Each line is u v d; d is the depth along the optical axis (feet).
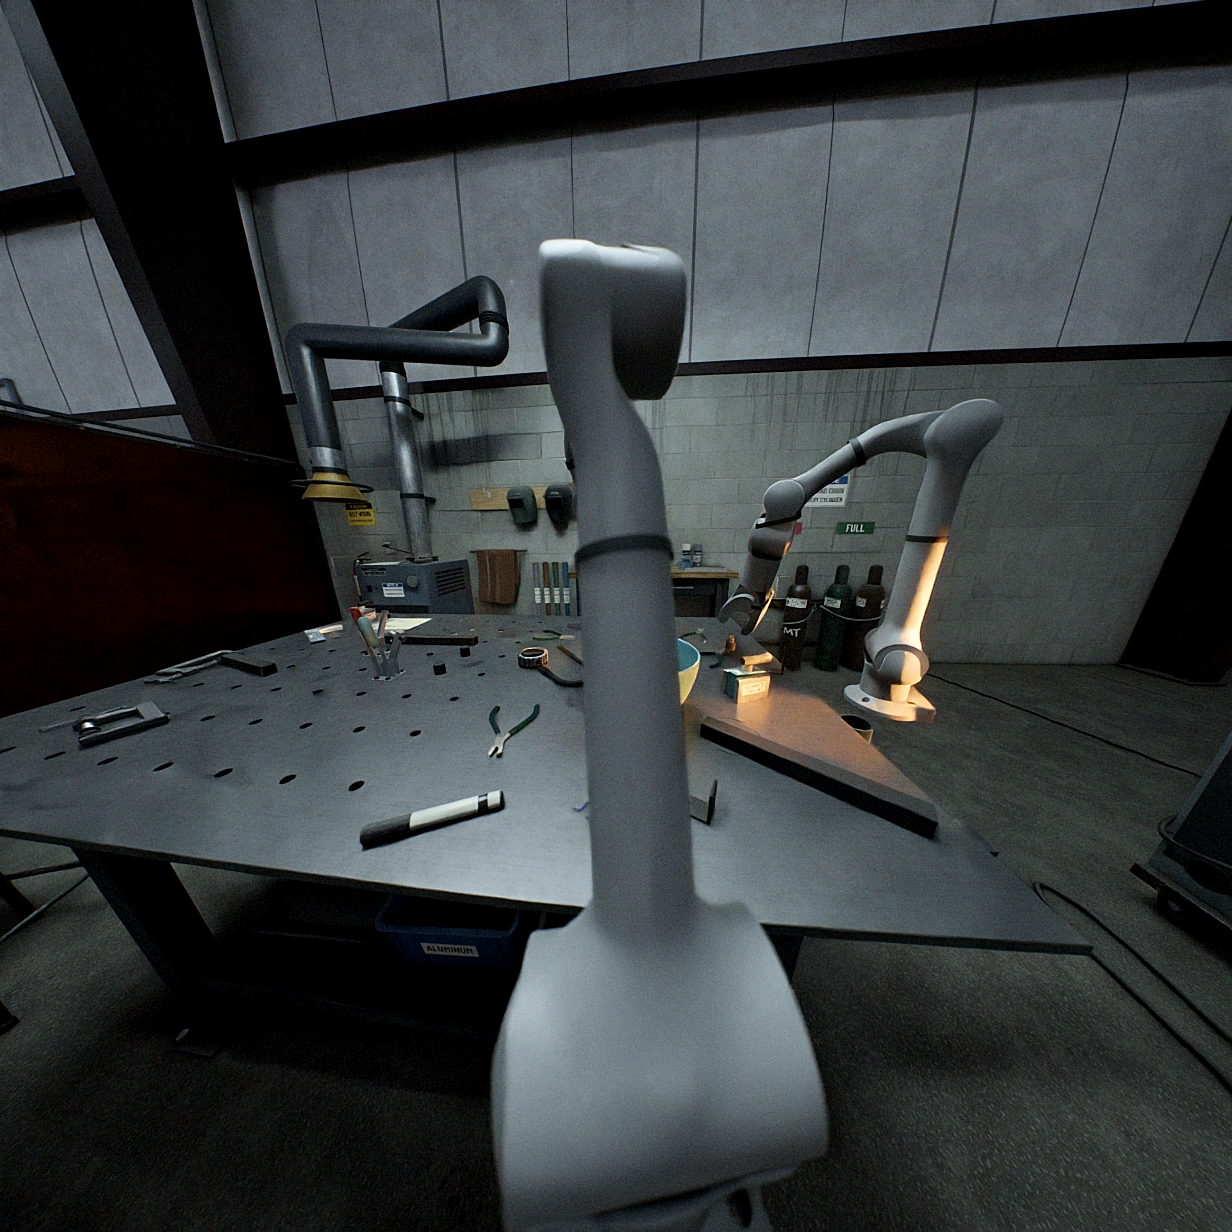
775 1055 0.305
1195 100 5.435
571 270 0.420
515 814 1.032
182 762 1.263
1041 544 7.254
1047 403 6.512
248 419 7.487
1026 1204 1.483
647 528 0.410
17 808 1.027
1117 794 3.934
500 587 8.375
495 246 7.118
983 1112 1.749
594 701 0.392
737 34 5.821
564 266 0.419
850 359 6.651
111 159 5.305
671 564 8.241
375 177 7.004
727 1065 0.298
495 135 6.633
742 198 6.506
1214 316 6.261
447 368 7.968
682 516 7.891
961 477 1.264
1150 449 6.537
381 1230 1.458
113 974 2.367
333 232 7.356
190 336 6.420
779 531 1.696
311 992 1.876
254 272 7.272
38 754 1.301
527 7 5.967
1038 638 7.838
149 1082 1.874
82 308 8.338
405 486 7.269
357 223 7.258
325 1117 1.771
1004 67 5.618
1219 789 2.303
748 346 7.240
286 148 6.564
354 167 7.038
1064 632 7.735
